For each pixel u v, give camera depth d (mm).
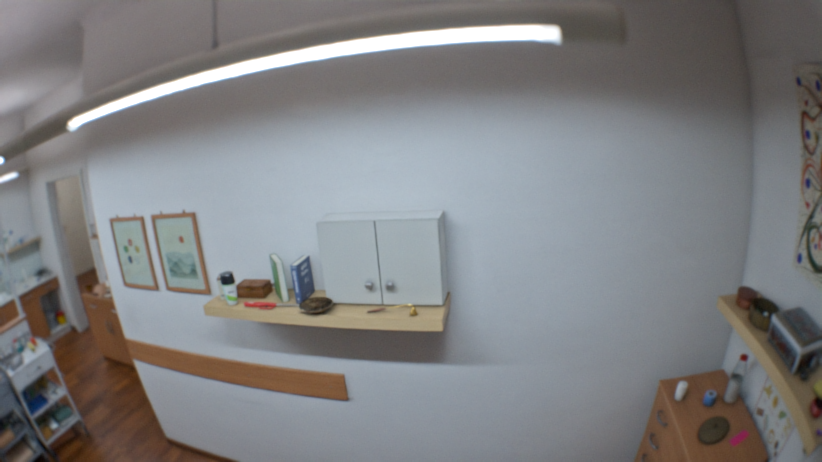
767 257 1266
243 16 1742
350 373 2077
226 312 1839
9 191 3806
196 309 2220
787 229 1089
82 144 3695
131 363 3708
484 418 1978
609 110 1512
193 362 2321
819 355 687
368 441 2179
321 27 678
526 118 1600
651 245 1596
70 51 2455
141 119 2007
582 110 1539
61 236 4330
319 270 1966
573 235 1669
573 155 1592
